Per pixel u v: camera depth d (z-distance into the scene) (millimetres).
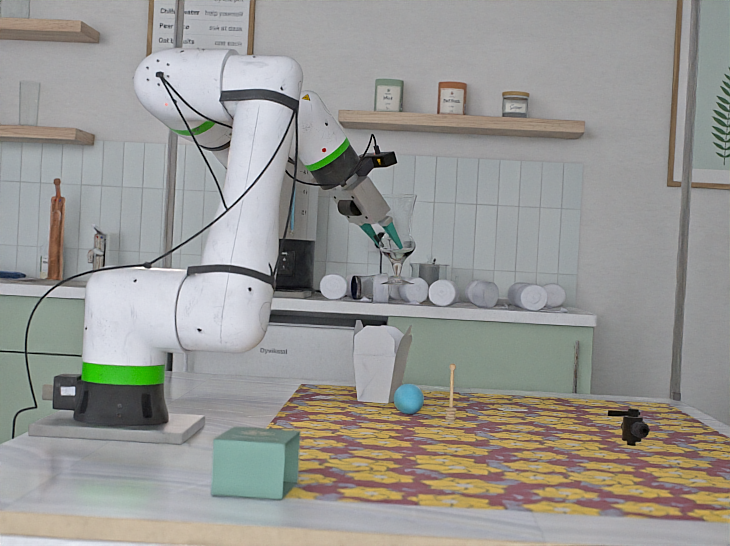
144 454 2038
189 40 4295
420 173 4263
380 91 4129
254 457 1721
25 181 4338
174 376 3263
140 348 2221
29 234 4340
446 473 2000
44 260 4264
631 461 2221
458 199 4257
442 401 3001
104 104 4328
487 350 3674
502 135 4246
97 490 1724
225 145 2595
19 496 1657
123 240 4322
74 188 4329
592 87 4236
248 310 2178
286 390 3074
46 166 4334
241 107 2305
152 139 4320
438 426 2553
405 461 2097
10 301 3750
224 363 3721
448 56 4261
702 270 4223
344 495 1775
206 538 1560
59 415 2292
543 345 3665
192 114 2363
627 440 2406
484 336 3674
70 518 1565
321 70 4285
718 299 4221
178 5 3355
